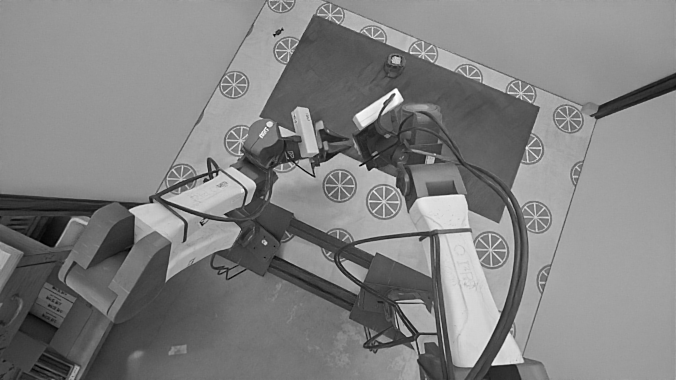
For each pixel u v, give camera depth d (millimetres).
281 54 807
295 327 1528
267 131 422
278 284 1565
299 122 426
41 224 1399
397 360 1502
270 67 800
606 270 571
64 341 1202
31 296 904
